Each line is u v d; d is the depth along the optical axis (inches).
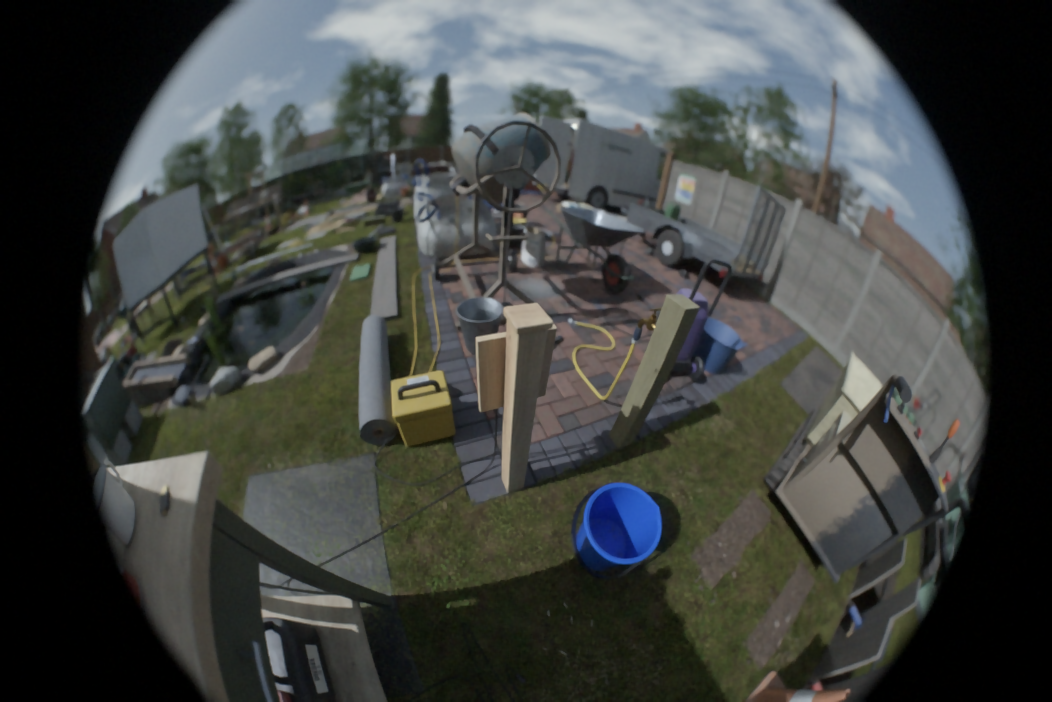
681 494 43.54
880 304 66.29
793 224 111.80
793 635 18.04
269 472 34.46
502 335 26.50
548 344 29.47
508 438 33.22
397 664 19.57
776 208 99.77
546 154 65.24
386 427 43.73
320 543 29.16
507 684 20.28
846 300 89.95
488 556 34.01
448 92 449.67
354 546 30.49
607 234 91.05
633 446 51.40
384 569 29.47
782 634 19.32
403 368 60.84
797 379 76.75
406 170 455.74
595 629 26.77
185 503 4.08
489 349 26.53
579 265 124.58
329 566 27.06
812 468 26.31
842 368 94.93
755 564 31.44
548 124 193.87
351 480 38.64
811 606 20.90
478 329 61.06
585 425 54.81
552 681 20.92
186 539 3.10
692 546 35.57
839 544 18.87
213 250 162.91
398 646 21.63
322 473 38.03
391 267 101.85
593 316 88.37
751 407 62.79
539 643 25.14
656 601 29.42
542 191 352.49
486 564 33.00
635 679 20.42
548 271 113.84
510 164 52.07
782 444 52.94
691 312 32.49
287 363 56.25
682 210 196.67
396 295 85.18
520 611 28.45
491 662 22.50
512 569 32.96
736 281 161.51
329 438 43.62
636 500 34.01
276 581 21.50
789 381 74.84
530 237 107.46
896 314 55.63
